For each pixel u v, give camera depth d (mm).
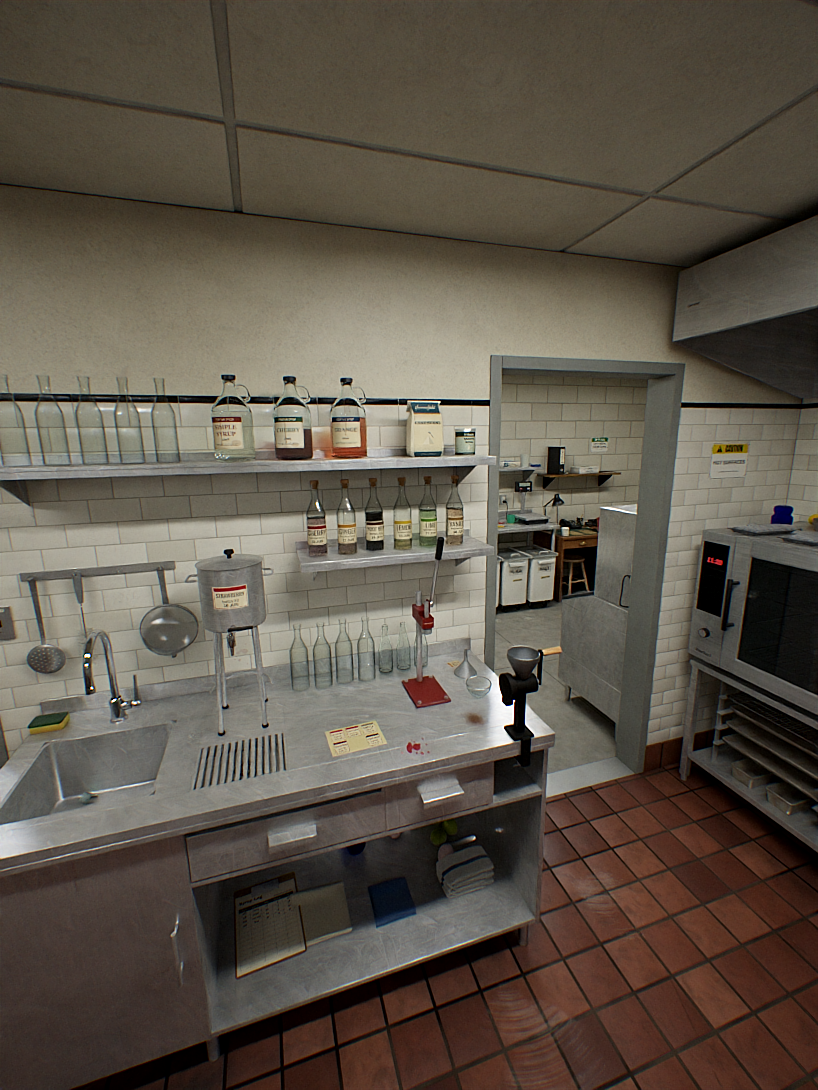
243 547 1708
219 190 1367
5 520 1474
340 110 1046
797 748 2163
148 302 1479
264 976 1487
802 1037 1426
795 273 1537
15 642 1548
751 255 1667
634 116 1079
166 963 1256
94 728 1534
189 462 1491
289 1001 1419
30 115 1047
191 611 1676
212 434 1604
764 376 2196
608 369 2013
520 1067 1368
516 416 5315
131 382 1507
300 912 1683
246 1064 1383
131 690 1672
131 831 1129
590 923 1772
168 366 1529
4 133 1106
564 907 1834
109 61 904
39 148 1163
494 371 1859
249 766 1396
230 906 1714
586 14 819
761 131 1139
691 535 2350
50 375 1439
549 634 4412
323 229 1587
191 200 1421
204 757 1385
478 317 1808
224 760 1370
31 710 1602
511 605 5204
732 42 881
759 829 2185
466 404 1854
